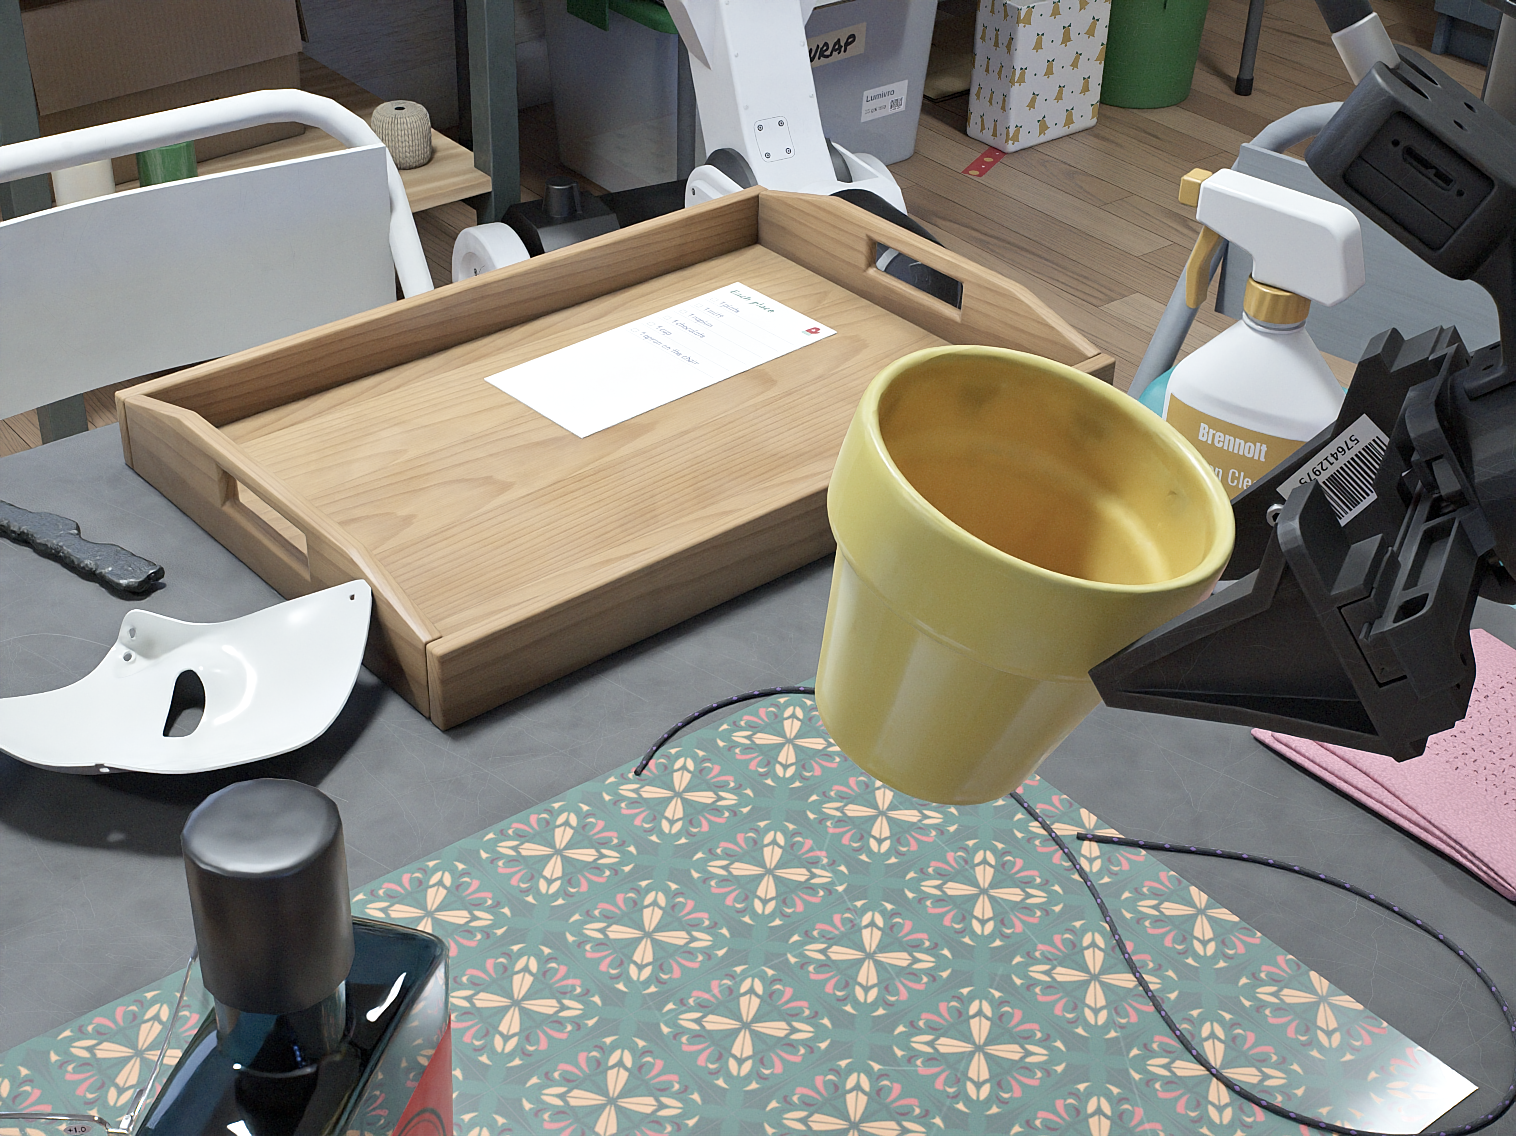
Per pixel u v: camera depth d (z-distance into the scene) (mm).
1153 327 2956
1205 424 1067
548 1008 852
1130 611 529
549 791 964
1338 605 466
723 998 859
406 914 894
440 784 966
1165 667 525
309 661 1004
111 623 1062
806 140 2530
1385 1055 843
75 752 968
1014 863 932
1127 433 598
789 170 2515
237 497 1106
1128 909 909
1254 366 1044
